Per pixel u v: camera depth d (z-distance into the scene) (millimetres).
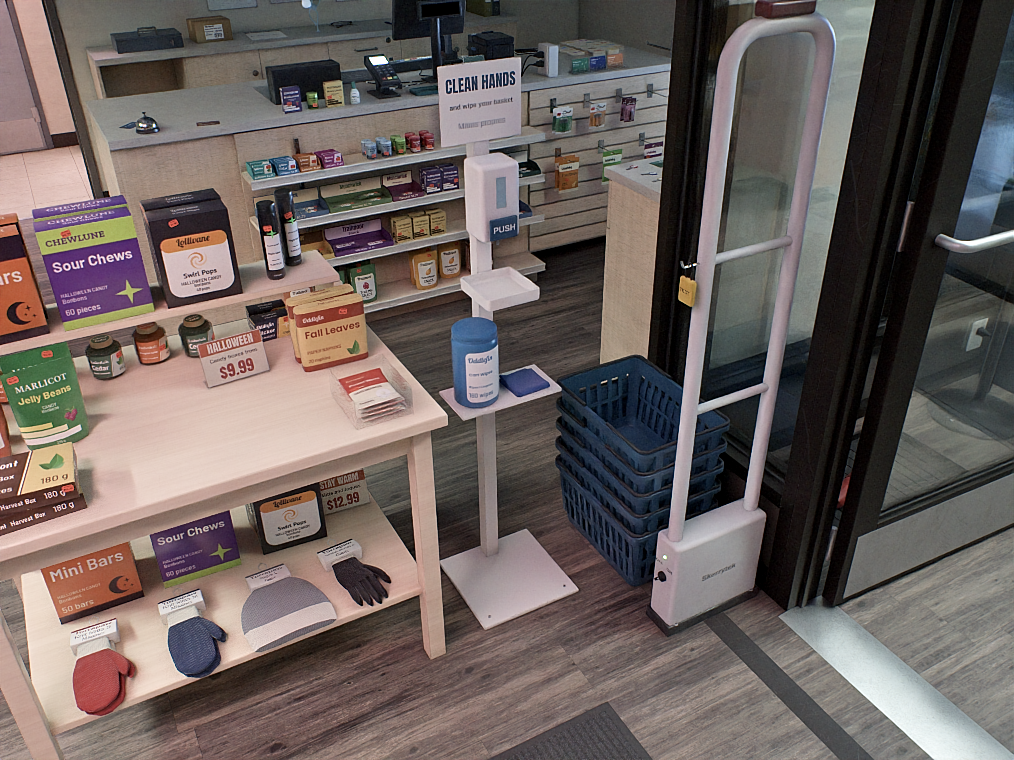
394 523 2773
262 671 2280
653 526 2373
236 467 1764
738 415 2955
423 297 3948
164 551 2153
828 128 2665
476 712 2164
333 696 2210
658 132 4366
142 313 1999
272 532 2282
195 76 4826
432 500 2053
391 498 2880
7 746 2098
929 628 2376
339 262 3688
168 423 1902
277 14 5239
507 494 2890
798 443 2213
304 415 1923
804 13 1661
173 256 1972
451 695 2208
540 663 2291
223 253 2021
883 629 2375
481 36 4083
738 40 1626
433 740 2098
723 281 2748
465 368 2116
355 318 2064
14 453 1814
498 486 2927
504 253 4259
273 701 2199
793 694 2192
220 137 3396
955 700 2177
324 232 3739
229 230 2004
